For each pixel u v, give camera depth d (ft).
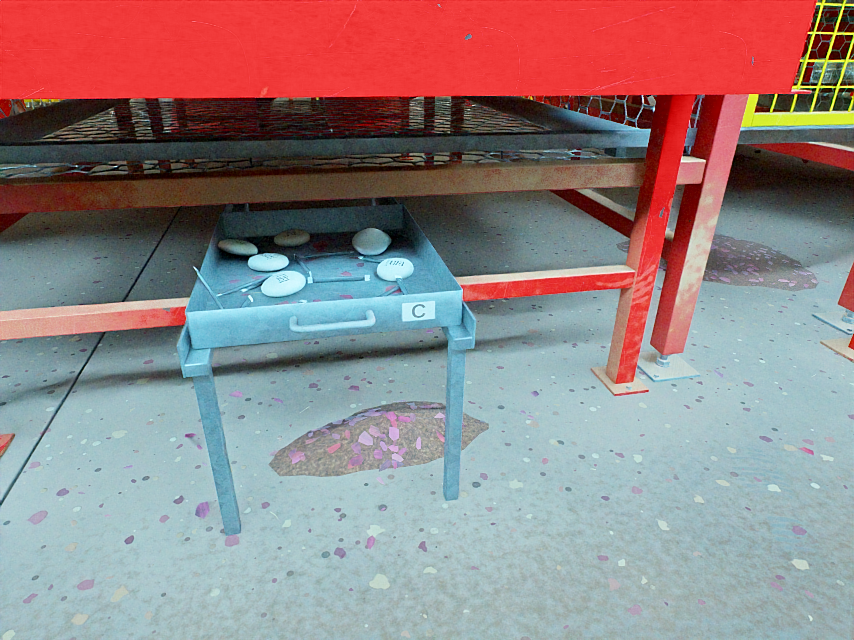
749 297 6.032
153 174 3.239
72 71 2.035
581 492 3.405
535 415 4.093
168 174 3.245
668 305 4.417
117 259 6.779
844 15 8.042
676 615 2.686
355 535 3.088
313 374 4.545
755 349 5.015
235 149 3.344
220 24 2.070
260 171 3.349
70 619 2.625
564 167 3.652
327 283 3.328
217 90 2.164
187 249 7.125
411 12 2.191
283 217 4.057
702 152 3.897
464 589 2.796
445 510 3.260
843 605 2.746
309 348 4.921
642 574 2.889
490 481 3.478
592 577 2.869
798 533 3.144
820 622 2.663
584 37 2.377
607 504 3.320
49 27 1.963
